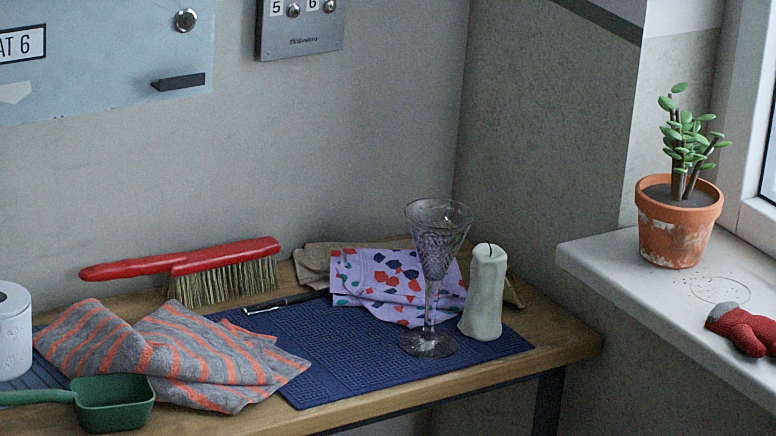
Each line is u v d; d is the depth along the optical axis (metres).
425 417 2.762
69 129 2.229
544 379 2.388
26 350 2.151
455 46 2.504
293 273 2.455
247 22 2.307
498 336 2.319
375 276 2.399
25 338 2.141
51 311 2.312
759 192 2.294
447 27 2.483
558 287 2.432
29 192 2.234
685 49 2.242
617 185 2.288
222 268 2.365
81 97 1.927
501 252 2.298
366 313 2.364
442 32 2.482
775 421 2.111
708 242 2.282
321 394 2.174
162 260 2.311
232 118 2.354
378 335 2.313
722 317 2.074
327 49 2.363
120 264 2.283
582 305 2.394
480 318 2.304
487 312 2.303
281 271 2.458
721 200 2.188
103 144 2.265
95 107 1.941
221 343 2.204
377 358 2.260
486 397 2.625
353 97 2.446
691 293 2.154
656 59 2.222
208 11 1.969
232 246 2.378
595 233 2.344
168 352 2.100
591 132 2.314
